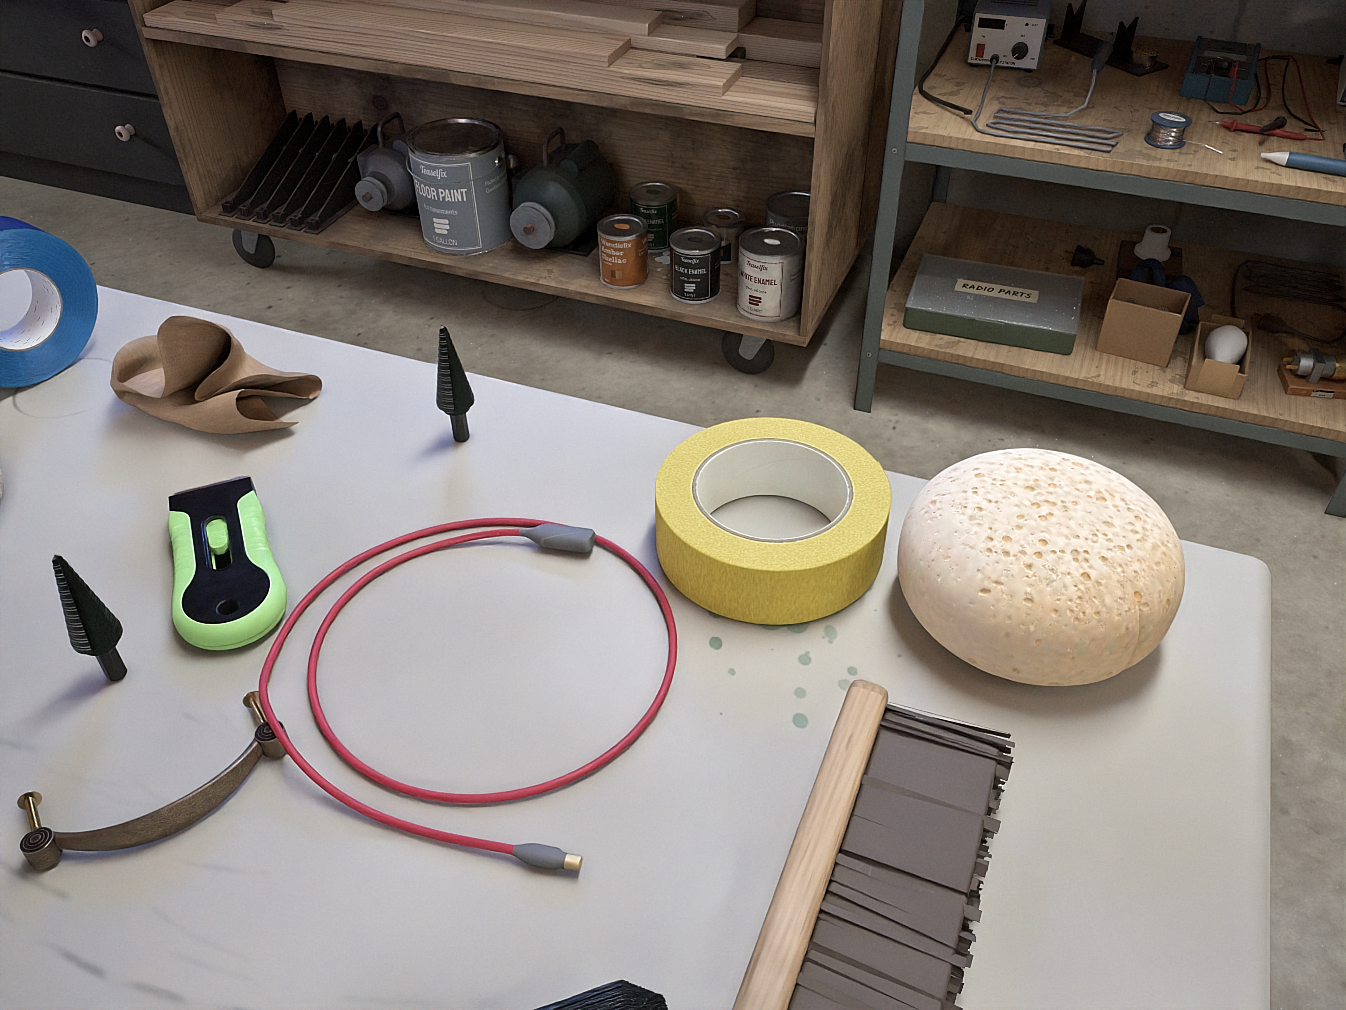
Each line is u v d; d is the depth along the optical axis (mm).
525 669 530
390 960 423
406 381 710
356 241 2093
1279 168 1475
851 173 1846
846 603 554
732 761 489
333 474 641
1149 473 1783
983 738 466
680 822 466
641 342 2086
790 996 374
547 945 427
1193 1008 406
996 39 1717
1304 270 1954
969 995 410
